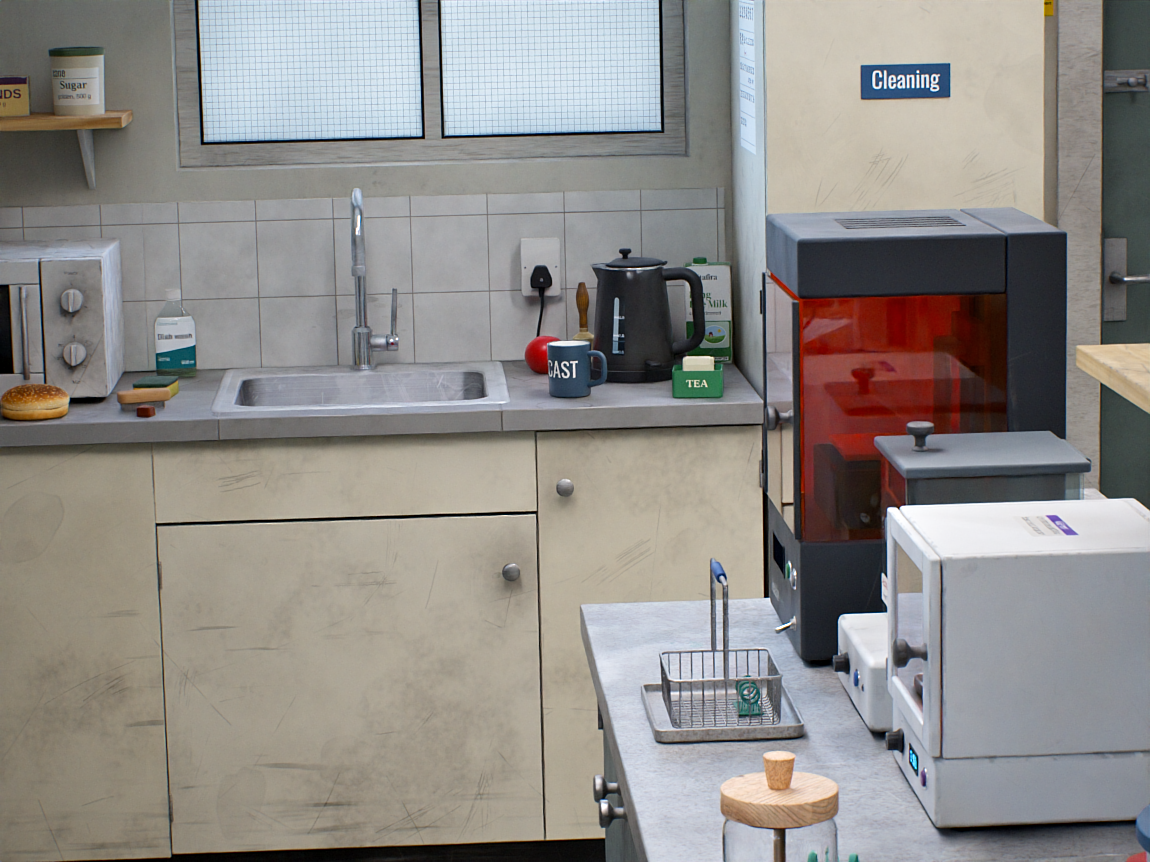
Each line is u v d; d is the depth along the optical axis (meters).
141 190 5.766
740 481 5.343
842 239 3.367
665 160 5.816
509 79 5.878
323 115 5.869
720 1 5.771
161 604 5.318
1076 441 5.939
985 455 3.168
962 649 2.775
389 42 5.853
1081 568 2.769
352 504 5.309
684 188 5.827
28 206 5.758
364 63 5.857
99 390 5.418
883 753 3.089
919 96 5.257
